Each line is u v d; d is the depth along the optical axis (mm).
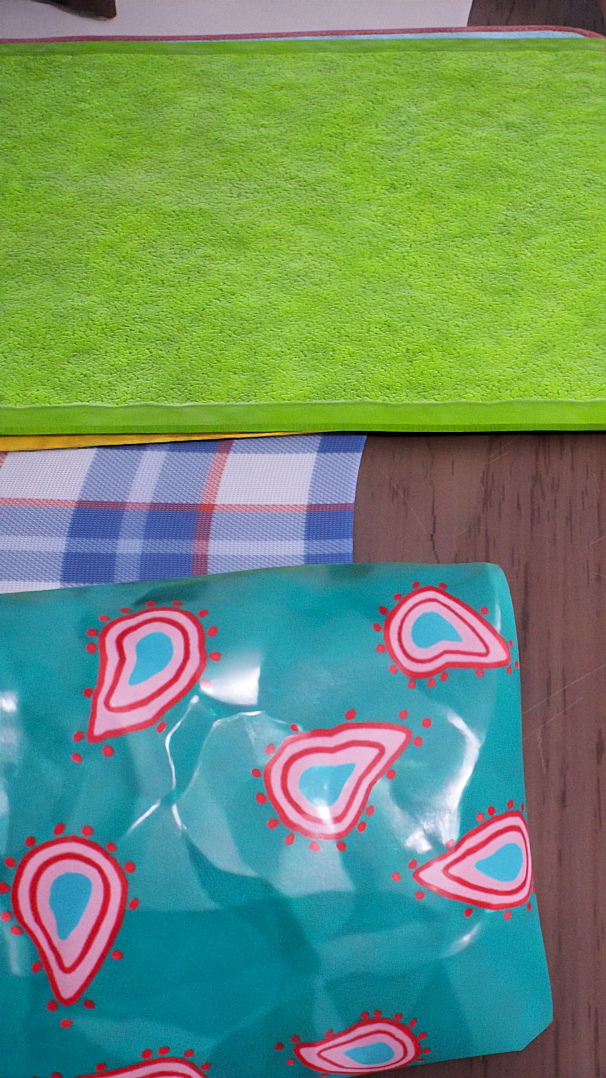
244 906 440
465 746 452
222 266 671
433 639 451
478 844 453
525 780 524
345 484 606
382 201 698
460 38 776
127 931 438
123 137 727
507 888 458
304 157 717
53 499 601
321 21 802
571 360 634
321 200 698
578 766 528
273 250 677
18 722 433
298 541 588
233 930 440
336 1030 452
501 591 457
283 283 664
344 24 800
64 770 434
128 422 615
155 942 439
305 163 715
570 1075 462
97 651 439
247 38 783
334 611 450
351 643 448
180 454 616
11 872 433
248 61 764
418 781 448
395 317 651
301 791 442
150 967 439
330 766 444
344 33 785
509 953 458
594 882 501
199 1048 447
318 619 449
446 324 648
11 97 745
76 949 436
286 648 446
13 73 757
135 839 436
